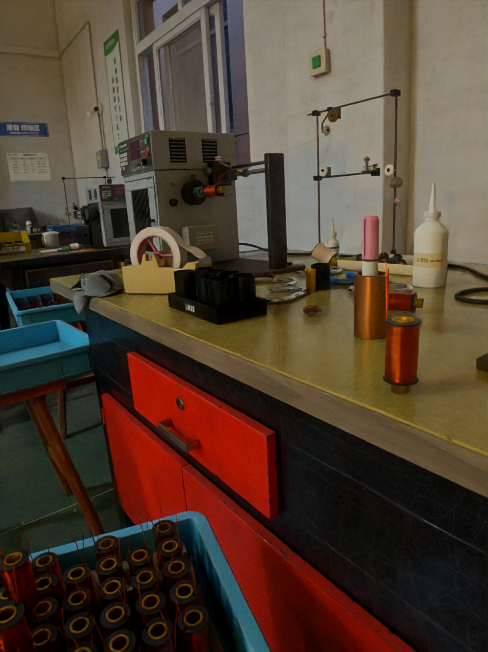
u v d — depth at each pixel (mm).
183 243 829
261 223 2433
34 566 437
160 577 485
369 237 478
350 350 463
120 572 441
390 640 424
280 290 783
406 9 1492
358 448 425
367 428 342
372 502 424
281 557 547
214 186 985
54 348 1351
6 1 4161
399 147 1600
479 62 1370
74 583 420
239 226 2602
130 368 856
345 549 471
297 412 491
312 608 514
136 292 840
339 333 524
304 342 498
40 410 1134
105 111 3860
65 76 4541
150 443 852
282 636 588
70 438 1882
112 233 2373
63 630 369
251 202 2466
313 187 1856
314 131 1786
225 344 507
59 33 4450
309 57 1687
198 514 540
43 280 2137
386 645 421
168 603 449
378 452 405
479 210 1477
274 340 512
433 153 1565
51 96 4586
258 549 591
